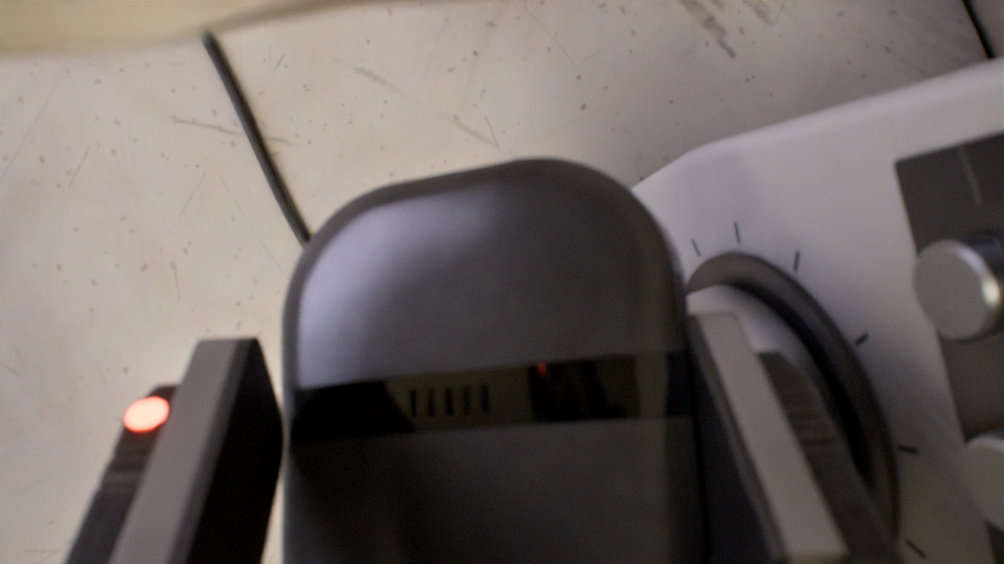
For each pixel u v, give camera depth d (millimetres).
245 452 91
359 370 105
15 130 256
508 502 94
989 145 95
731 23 253
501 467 95
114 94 256
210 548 78
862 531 77
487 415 97
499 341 98
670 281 96
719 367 90
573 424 93
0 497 261
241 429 90
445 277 103
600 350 94
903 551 134
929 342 115
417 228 106
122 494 82
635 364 93
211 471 80
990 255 97
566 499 92
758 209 148
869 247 122
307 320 110
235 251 257
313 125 256
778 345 140
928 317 107
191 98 256
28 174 257
